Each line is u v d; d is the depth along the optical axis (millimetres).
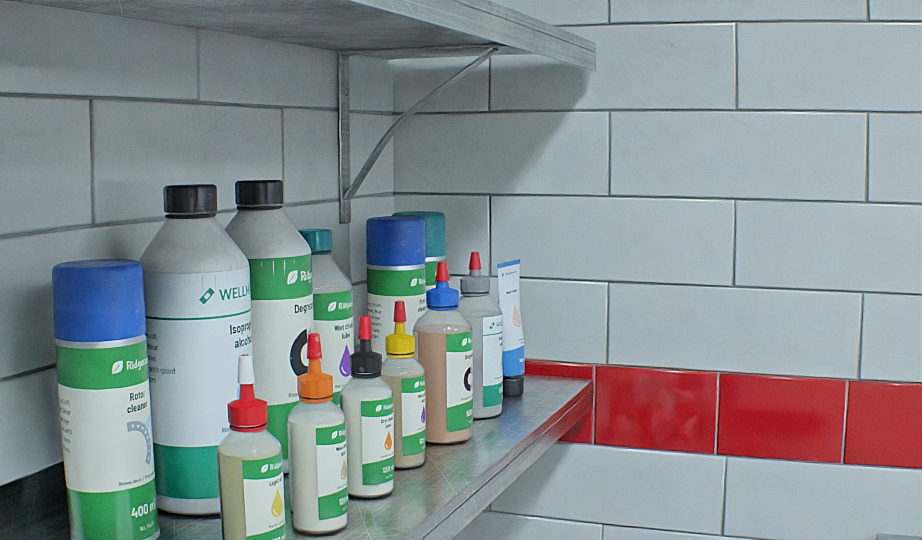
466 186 1317
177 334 759
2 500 718
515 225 1300
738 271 1207
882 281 1148
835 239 1162
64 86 771
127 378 699
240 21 886
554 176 1275
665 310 1245
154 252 767
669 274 1238
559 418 1123
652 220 1237
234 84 993
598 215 1261
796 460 1211
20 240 736
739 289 1210
